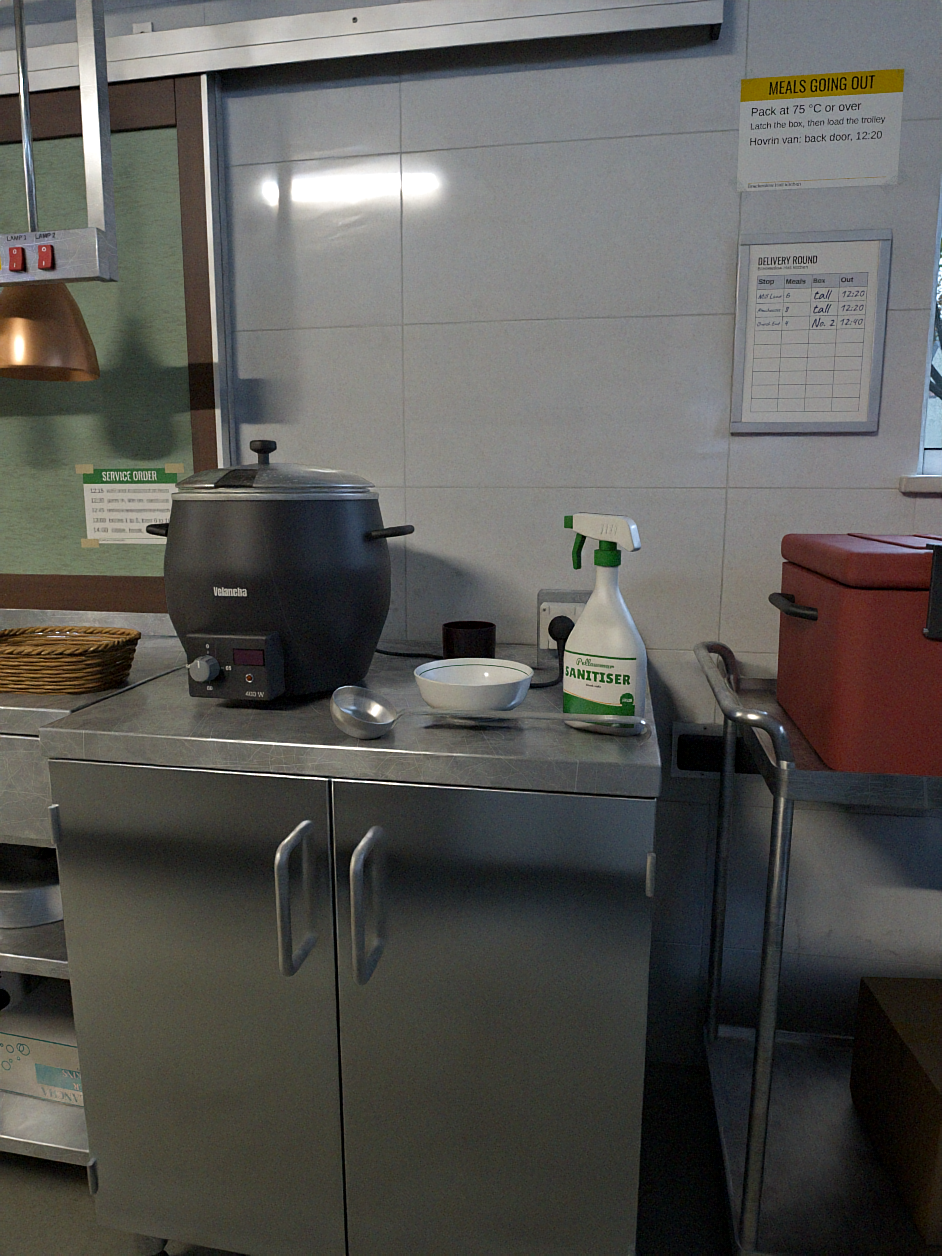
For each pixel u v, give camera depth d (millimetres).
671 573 1493
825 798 960
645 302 1421
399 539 1572
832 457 1410
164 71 1435
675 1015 1640
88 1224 1307
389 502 1563
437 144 1437
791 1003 1593
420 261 1477
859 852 1519
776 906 995
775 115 1333
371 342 1517
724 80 1339
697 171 1371
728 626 1491
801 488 1429
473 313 1476
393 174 1459
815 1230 1136
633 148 1382
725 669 1427
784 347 1382
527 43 1382
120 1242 1276
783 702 1299
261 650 1046
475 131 1422
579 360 1458
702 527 1469
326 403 1552
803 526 1438
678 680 1524
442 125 1430
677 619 1505
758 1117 1048
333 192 1483
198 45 1417
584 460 1486
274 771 970
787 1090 1411
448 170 1441
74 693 1180
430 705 1042
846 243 1338
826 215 1347
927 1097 1111
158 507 1601
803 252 1352
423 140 1440
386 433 1542
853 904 1537
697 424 1441
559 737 982
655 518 1481
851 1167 1244
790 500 1435
